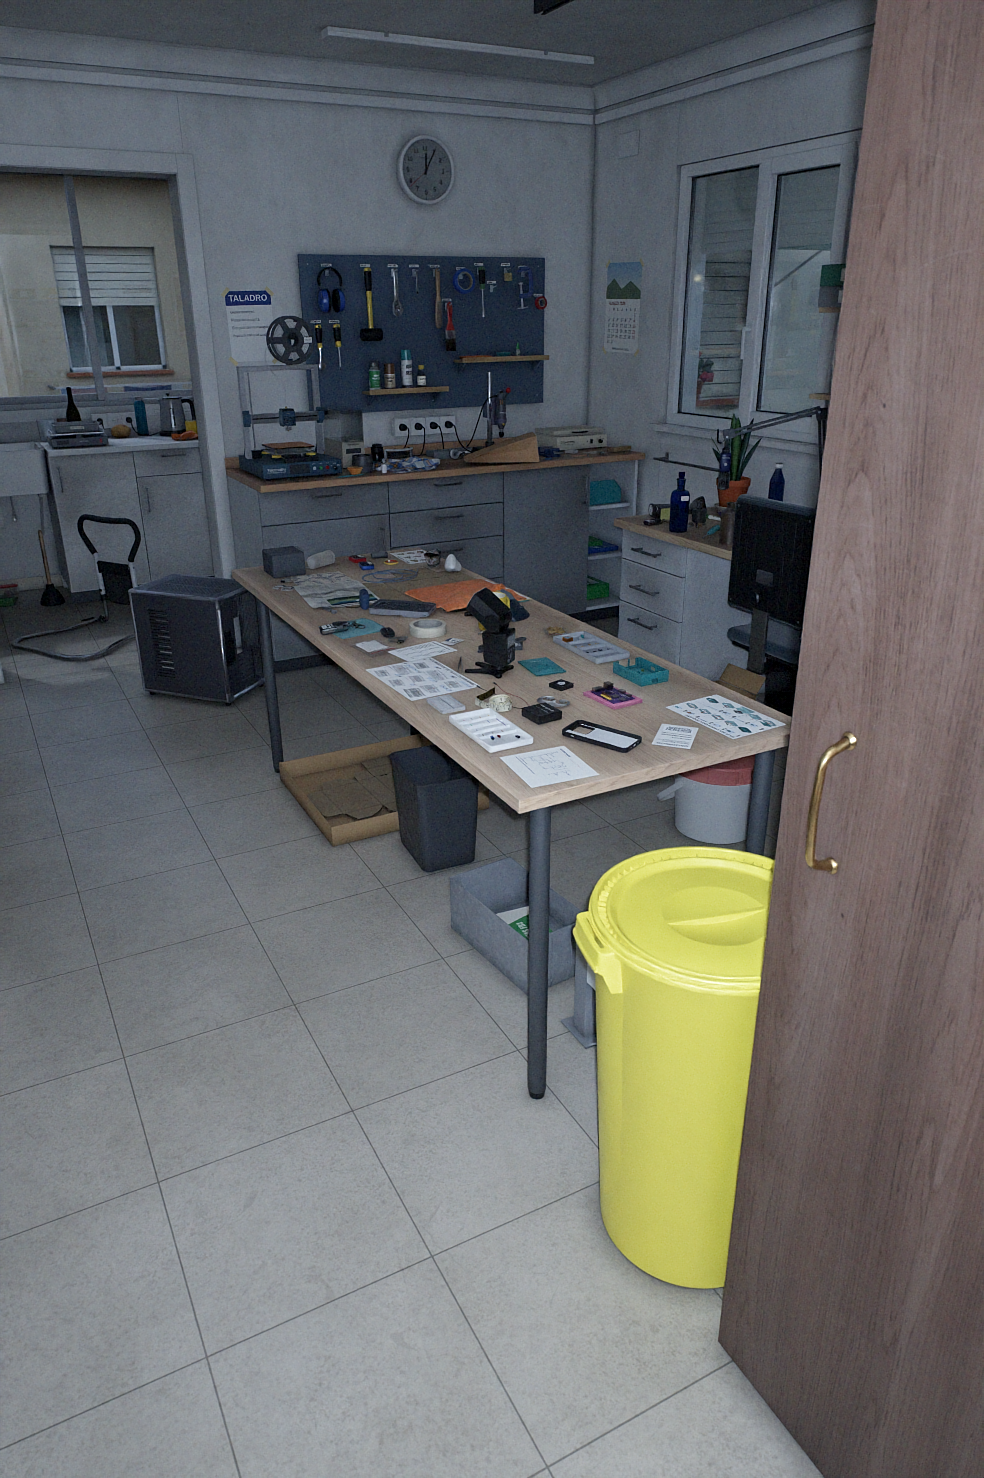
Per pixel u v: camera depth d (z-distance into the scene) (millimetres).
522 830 3242
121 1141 2037
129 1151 2012
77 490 5615
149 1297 1712
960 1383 1153
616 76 4652
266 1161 1985
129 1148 2020
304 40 3979
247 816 3354
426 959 2600
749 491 4517
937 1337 1172
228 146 4284
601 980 1598
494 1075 2201
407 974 2542
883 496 1013
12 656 4971
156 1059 2261
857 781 1118
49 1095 2160
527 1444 1483
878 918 1129
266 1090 2167
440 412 5137
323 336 4709
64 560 5802
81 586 5801
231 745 3910
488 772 1879
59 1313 1687
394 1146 2017
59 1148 2022
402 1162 1979
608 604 5382
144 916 2801
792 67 3845
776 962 1304
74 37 3847
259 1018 2389
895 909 1104
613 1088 1641
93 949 2657
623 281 5029
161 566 5970
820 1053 1261
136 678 4648
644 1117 1592
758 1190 1438
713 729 2058
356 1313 1681
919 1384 1215
